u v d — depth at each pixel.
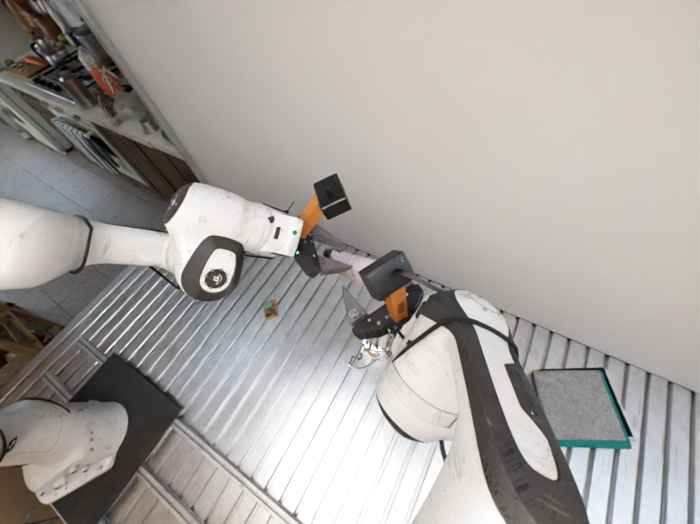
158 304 0.965
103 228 0.450
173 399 0.804
